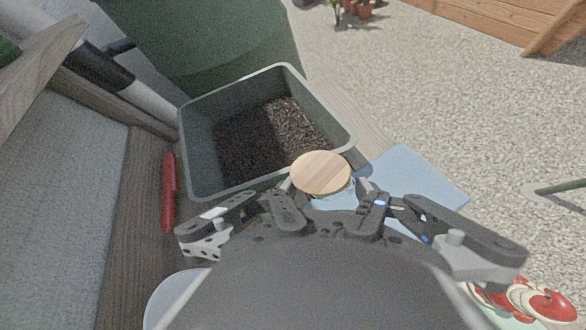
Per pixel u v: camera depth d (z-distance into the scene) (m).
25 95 0.190
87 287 0.286
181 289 0.242
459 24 1.713
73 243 0.297
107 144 0.435
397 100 1.496
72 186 0.334
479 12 1.531
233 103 0.534
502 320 0.238
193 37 0.513
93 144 0.406
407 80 1.566
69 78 0.375
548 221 0.906
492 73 1.377
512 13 1.357
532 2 1.243
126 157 0.442
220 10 0.482
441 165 1.166
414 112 1.400
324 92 0.531
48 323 0.238
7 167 0.275
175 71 0.618
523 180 1.008
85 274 0.291
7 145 0.287
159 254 0.383
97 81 0.464
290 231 0.070
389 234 0.076
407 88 1.526
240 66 0.606
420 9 1.979
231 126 0.545
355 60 1.872
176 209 0.474
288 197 0.107
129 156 0.441
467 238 0.072
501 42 1.489
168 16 0.469
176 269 0.395
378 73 1.691
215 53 0.556
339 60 1.941
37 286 0.245
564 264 0.824
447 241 0.077
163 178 0.456
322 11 2.552
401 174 0.356
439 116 1.329
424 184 0.334
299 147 0.445
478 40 1.557
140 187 0.423
